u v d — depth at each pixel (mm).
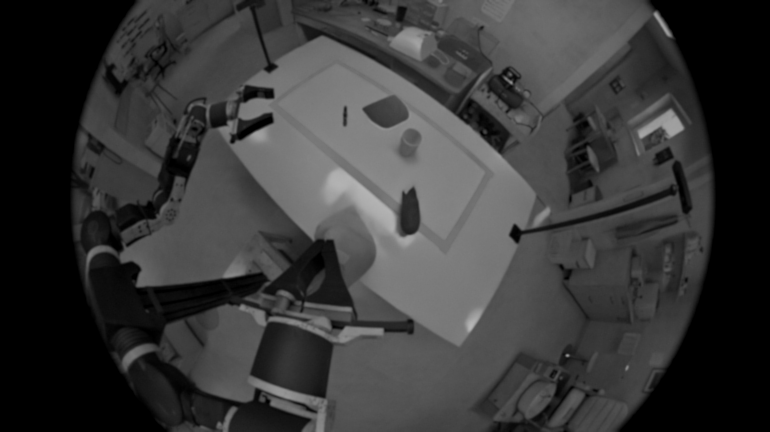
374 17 884
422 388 1020
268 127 602
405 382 1023
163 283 763
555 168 1890
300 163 591
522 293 1373
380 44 793
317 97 672
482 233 644
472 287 585
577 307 1452
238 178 1200
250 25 1507
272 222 1181
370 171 628
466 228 638
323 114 655
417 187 643
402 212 556
